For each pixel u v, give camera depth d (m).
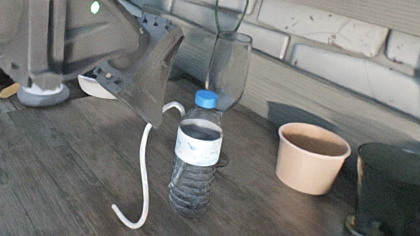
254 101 0.904
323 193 0.665
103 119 0.829
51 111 0.844
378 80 0.722
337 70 0.779
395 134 0.675
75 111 0.851
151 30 0.479
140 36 0.459
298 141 0.725
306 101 0.799
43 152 0.715
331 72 0.789
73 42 0.260
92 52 0.273
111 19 0.273
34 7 0.202
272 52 0.896
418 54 0.664
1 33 0.213
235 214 0.609
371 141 0.707
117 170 0.683
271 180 0.687
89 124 0.808
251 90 0.907
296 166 0.658
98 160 0.704
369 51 0.724
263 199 0.643
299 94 0.810
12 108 0.853
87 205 0.604
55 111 0.845
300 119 0.814
